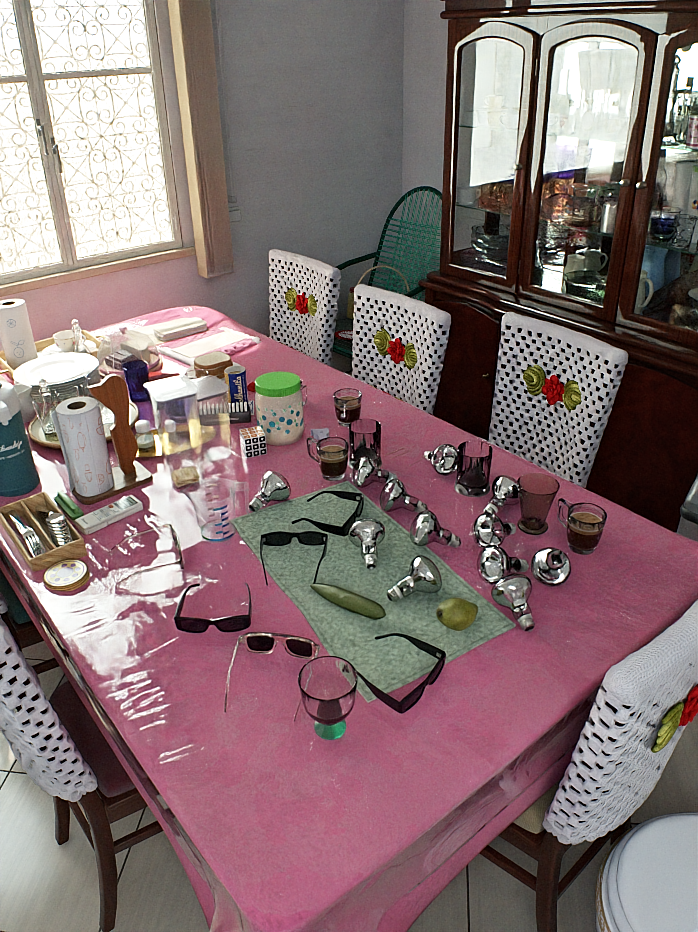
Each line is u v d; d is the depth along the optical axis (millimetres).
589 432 2077
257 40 2978
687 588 1391
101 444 1690
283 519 1642
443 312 2260
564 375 2138
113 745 1360
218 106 2860
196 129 2848
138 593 1436
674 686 1037
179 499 1731
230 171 3139
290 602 1406
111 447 1963
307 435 1998
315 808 1019
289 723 1153
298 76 3164
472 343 3080
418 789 1033
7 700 1119
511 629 1327
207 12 2684
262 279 3464
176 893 1659
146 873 1702
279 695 1204
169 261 3124
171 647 1304
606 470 2704
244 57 2973
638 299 2521
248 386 2269
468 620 1290
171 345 2577
